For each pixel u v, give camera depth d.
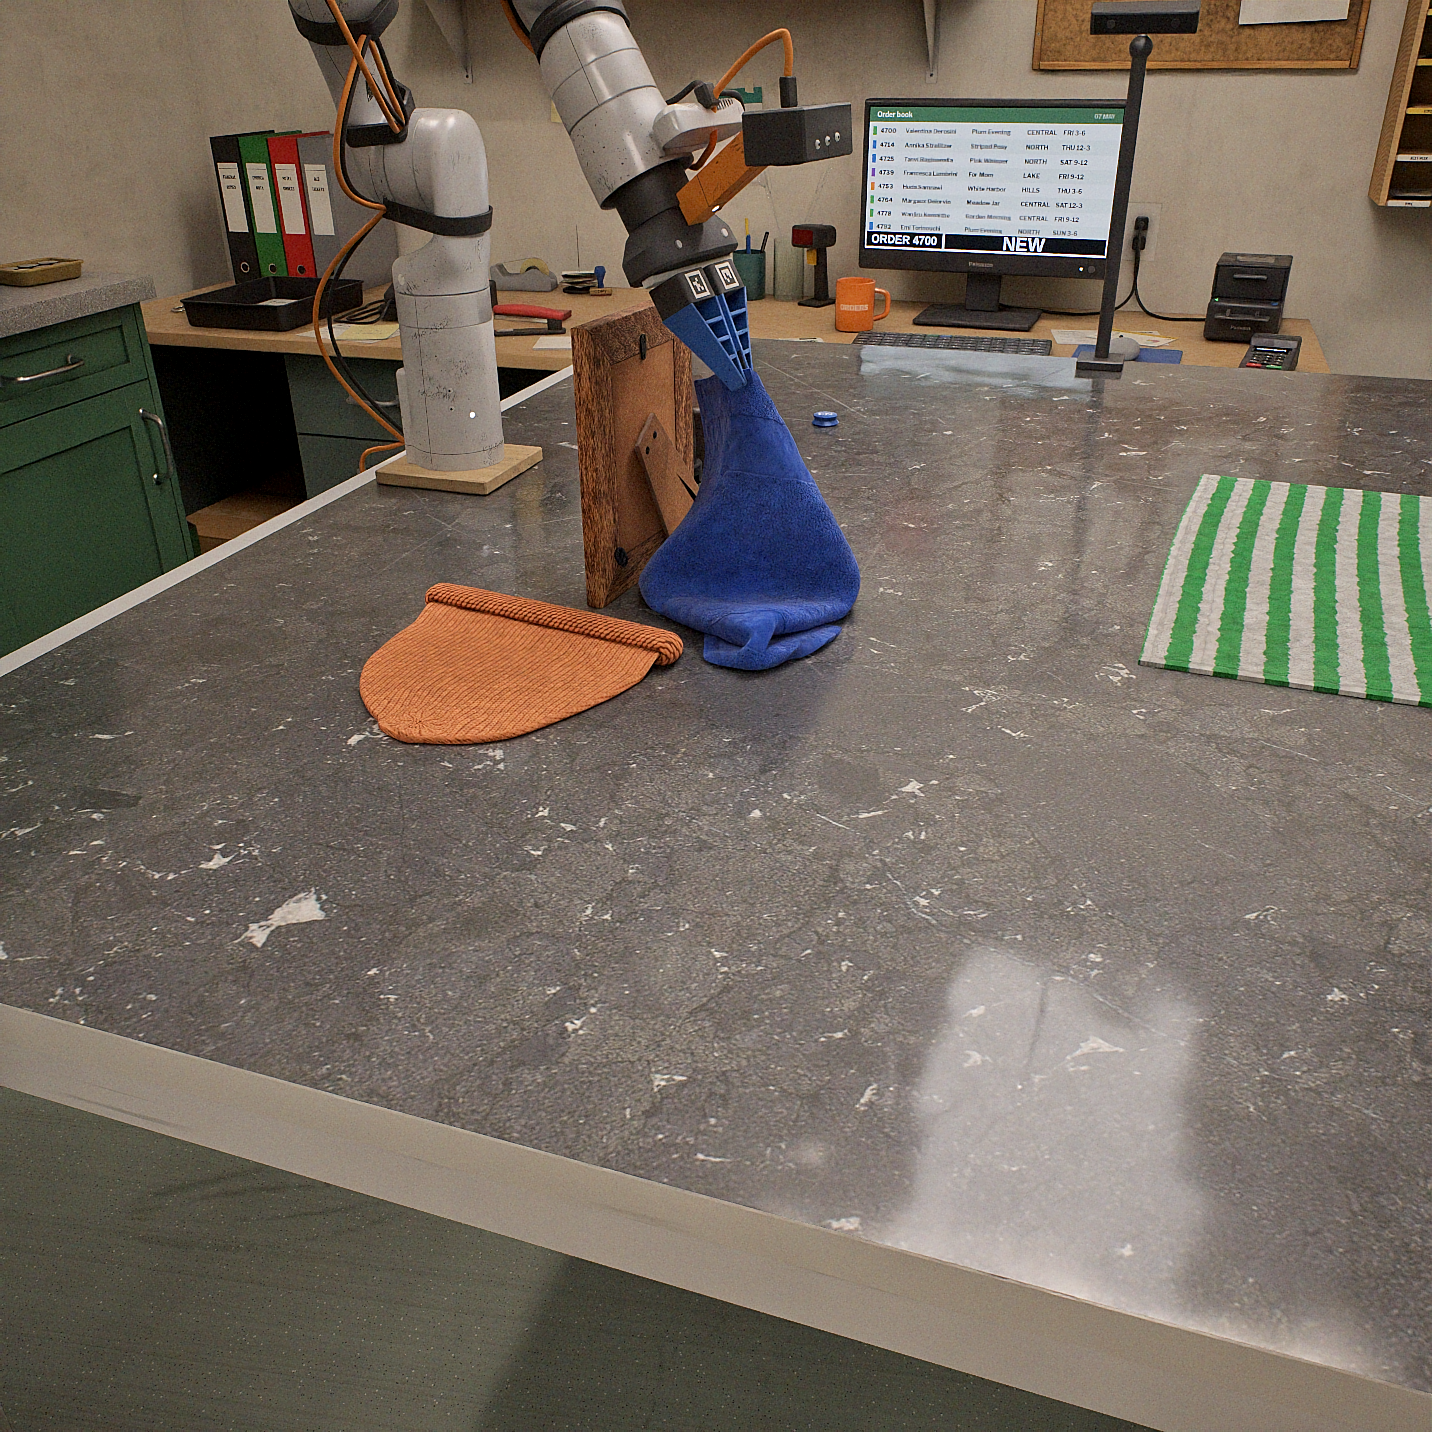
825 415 1.496
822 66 2.760
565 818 0.755
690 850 0.724
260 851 0.728
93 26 2.898
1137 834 0.734
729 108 0.878
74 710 0.884
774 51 2.776
